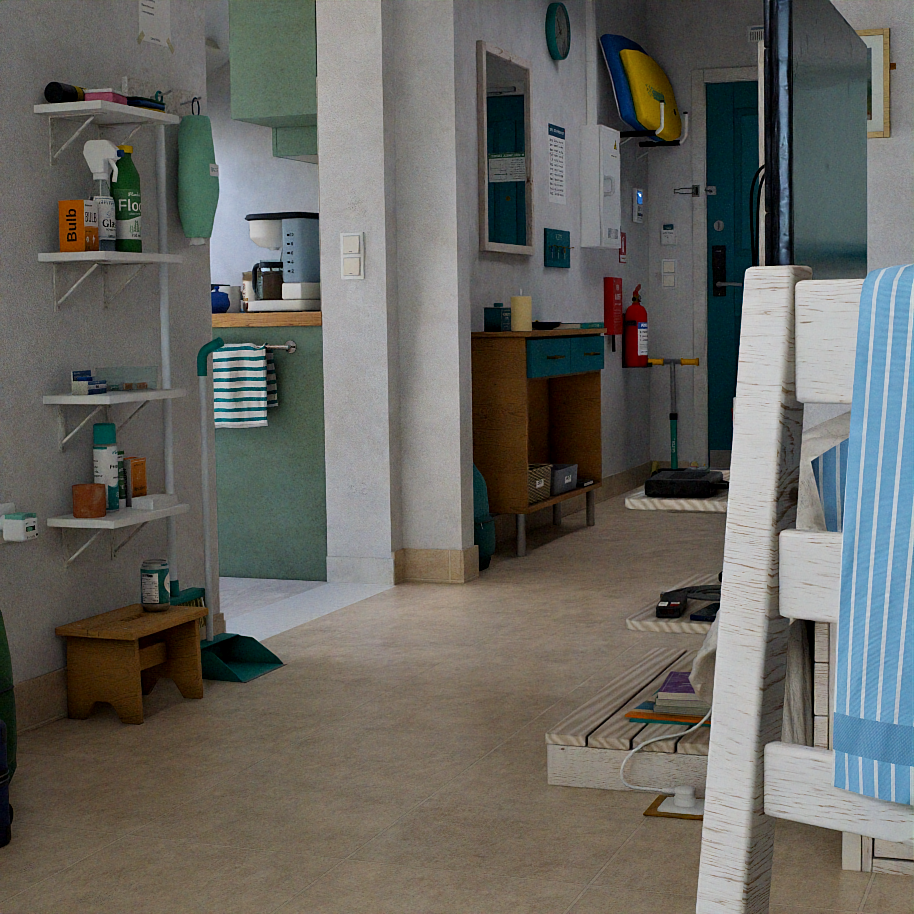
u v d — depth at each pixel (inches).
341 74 214.56
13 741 123.77
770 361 38.84
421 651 174.32
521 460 239.47
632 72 306.64
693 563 232.51
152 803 120.48
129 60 156.42
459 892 100.91
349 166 215.19
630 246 329.21
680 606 126.61
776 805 38.37
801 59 113.35
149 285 160.50
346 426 218.27
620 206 305.99
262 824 115.15
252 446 223.69
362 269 215.33
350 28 213.62
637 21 332.44
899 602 35.59
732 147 335.31
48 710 144.74
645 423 342.18
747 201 335.39
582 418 276.01
